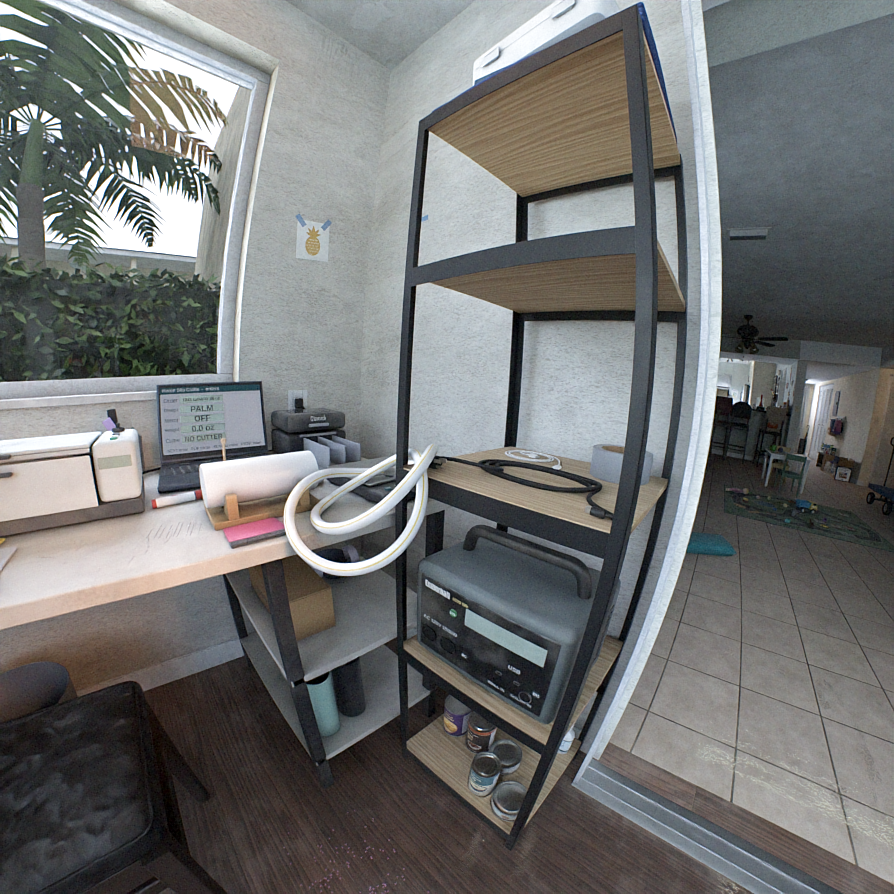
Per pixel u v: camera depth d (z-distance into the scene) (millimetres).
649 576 626
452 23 735
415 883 427
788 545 1967
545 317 706
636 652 547
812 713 699
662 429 590
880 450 3658
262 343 947
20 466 309
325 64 791
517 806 537
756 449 5221
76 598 254
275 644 612
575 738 739
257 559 432
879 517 2434
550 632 424
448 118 431
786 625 1146
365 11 694
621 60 274
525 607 467
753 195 1483
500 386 836
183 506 527
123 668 706
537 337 750
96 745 283
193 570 363
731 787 559
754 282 2780
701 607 1388
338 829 519
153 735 420
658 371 581
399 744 777
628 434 317
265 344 955
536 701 443
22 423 498
